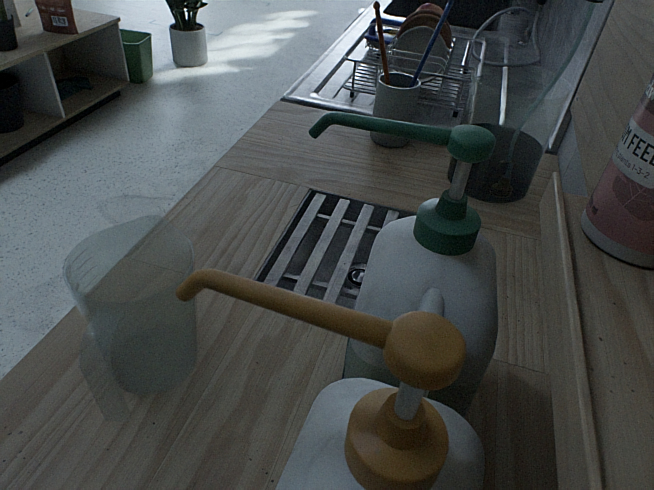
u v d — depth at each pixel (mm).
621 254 341
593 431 223
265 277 682
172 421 483
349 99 1132
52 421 475
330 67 1263
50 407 486
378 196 818
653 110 299
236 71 3565
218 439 473
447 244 364
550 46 1313
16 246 1972
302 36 4295
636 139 313
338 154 917
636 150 313
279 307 204
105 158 2527
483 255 388
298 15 4780
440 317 199
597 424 245
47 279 1846
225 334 571
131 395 502
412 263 374
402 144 948
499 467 472
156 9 4575
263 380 527
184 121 2907
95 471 442
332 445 253
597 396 258
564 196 408
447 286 364
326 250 705
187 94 3199
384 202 805
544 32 1489
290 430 485
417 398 210
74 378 513
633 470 228
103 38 2942
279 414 497
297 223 780
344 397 286
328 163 889
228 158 876
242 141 928
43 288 1810
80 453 453
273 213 759
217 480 443
